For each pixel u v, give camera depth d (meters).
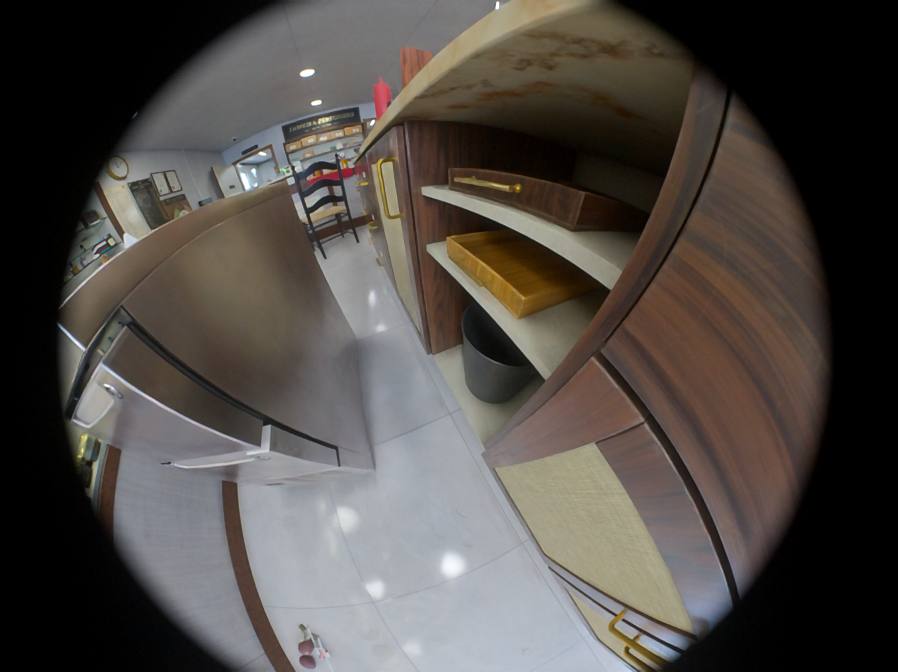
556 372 0.178
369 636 0.199
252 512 0.439
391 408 0.799
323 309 0.639
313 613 0.220
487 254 0.390
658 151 0.094
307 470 0.359
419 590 0.354
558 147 0.322
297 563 0.353
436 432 0.734
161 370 0.072
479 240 0.408
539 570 0.373
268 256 0.317
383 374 0.905
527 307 0.256
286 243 0.406
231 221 0.185
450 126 0.239
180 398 0.090
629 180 0.269
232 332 0.198
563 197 0.128
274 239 0.342
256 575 0.253
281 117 1.328
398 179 0.322
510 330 0.265
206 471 0.207
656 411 0.072
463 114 0.189
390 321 1.128
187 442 0.114
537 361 0.232
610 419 0.108
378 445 0.699
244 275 0.235
